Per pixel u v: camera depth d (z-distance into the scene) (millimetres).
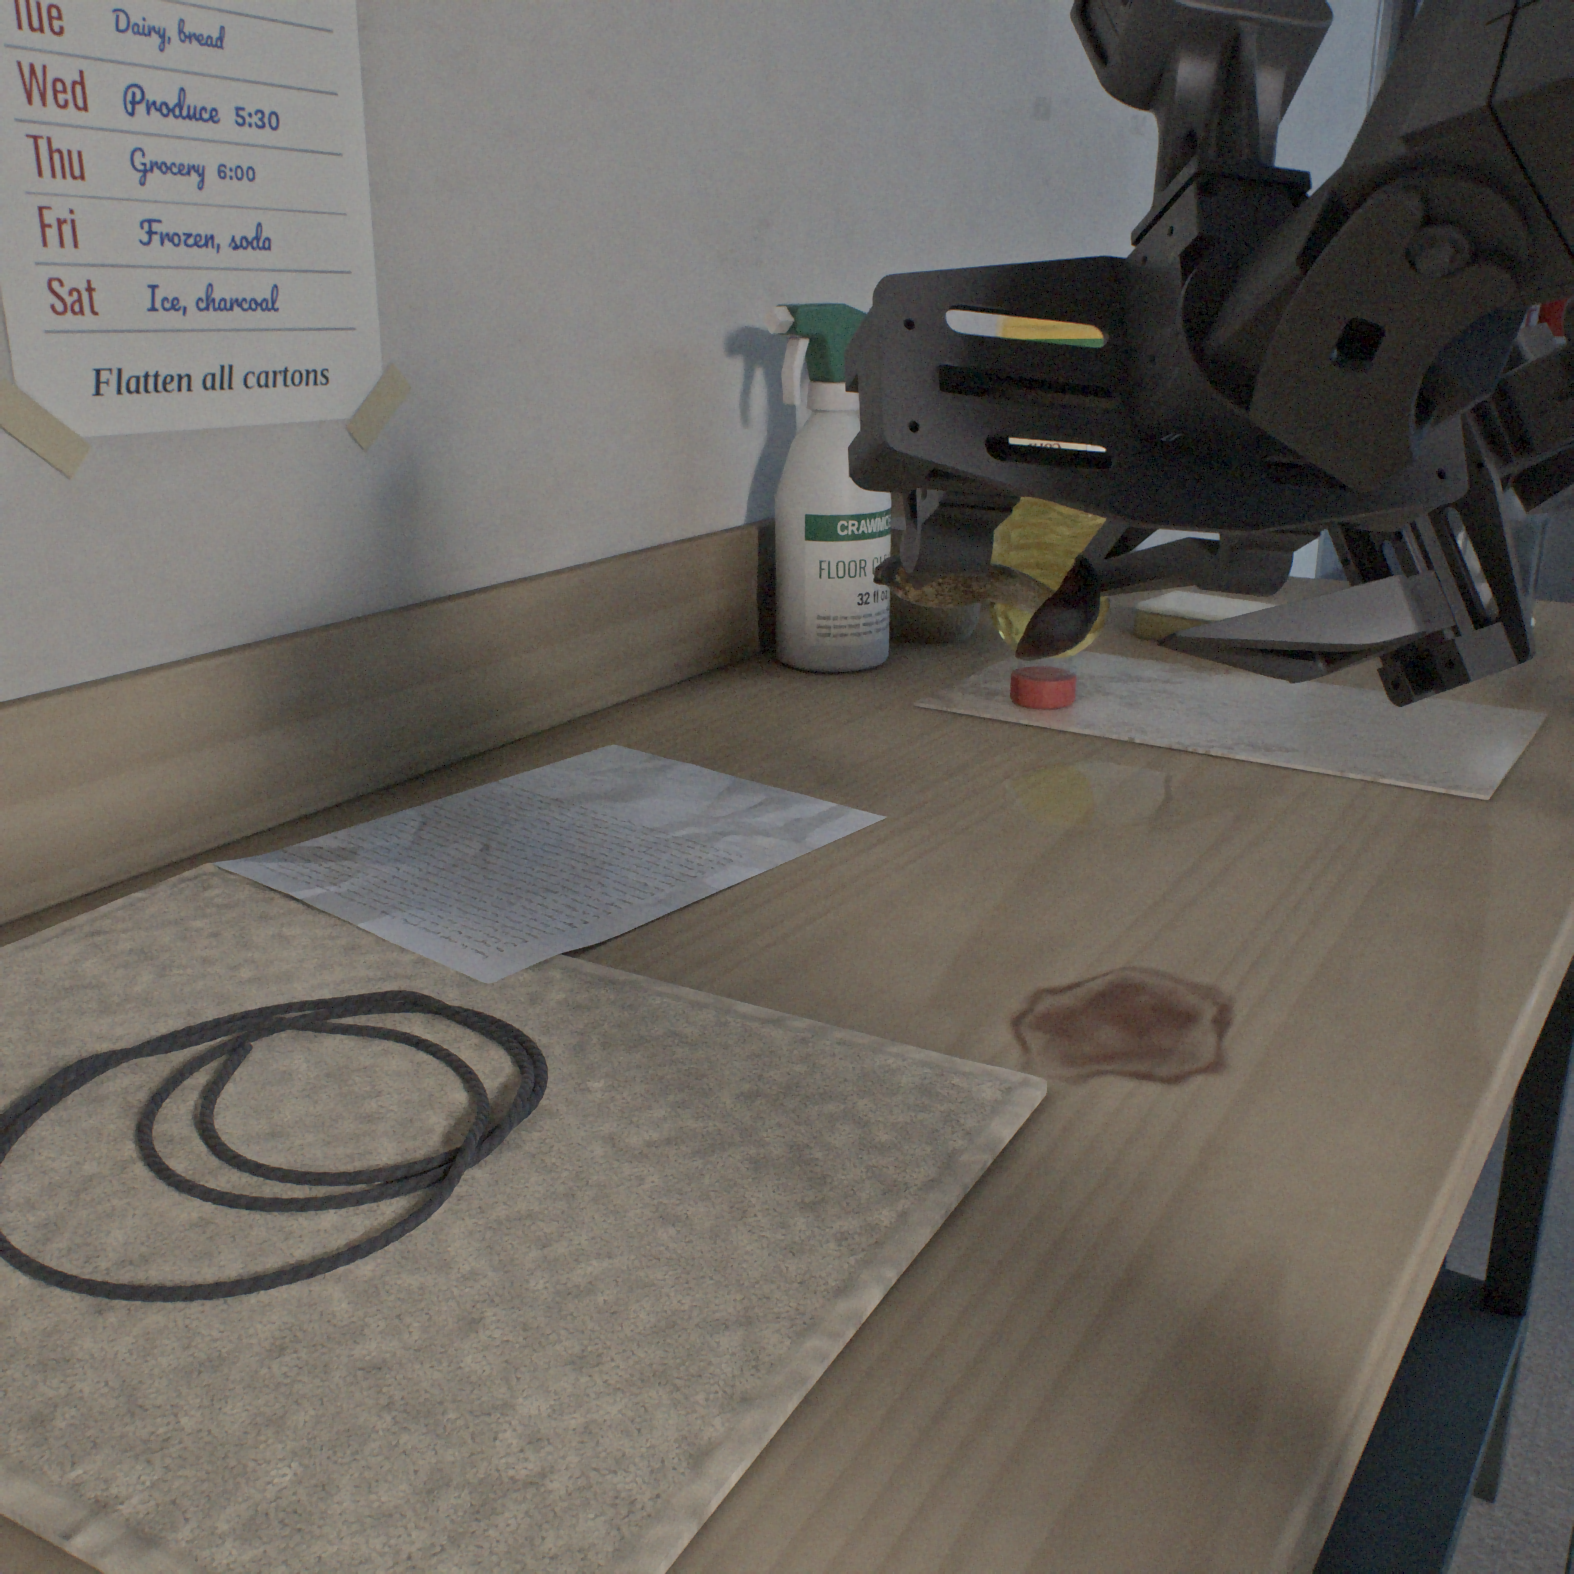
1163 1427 407
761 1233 482
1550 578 4110
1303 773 920
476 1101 552
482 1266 467
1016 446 364
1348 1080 577
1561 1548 1516
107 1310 449
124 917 718
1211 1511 380
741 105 1101
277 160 791
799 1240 478
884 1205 495
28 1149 531
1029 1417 411
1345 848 803
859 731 1007
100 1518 375
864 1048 594
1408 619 481
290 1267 467
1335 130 2272
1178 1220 494
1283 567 407
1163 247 344
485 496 956
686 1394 414
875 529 1122
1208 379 322
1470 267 255
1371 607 481
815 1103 555
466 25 881
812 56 1162
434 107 871
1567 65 228
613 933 704
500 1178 511
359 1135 537
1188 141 349
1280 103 351
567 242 978
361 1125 543
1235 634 479
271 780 832
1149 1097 566
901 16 1254
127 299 736
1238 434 352
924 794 888
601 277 1010
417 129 864
